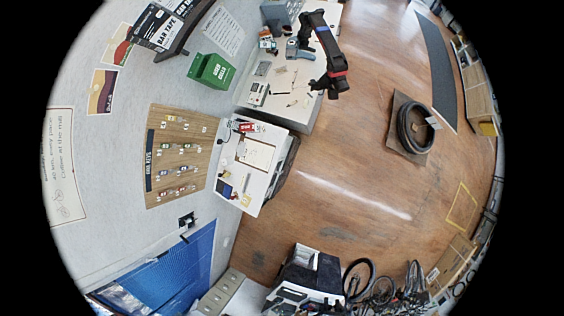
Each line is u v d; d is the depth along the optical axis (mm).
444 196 837
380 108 1215
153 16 93
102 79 102
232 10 365
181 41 196
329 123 1459
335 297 836
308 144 1566
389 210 1274
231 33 474
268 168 786
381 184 1306
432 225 929
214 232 1285
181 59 353
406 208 1169
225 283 1804
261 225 1890
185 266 884
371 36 1021
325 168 1530
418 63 790
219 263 1721
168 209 587
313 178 1587
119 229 270
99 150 176
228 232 1629
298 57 637
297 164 1633
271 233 1853
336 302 788
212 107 664
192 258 1004
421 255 962
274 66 711
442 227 797
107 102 159
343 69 360
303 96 683
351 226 1470
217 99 669
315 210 1614
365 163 1362
